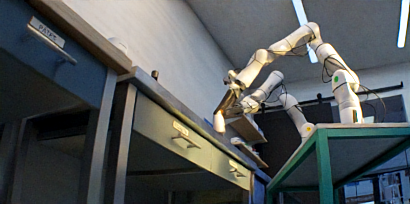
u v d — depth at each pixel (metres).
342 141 1.020
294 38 1.481
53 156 1.158
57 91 0.639
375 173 8.384
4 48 0.458
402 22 2.634
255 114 3.934
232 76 1.481
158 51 2.118
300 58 3.476
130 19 1.851
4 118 0.809
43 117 0.965
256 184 1.848
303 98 3.802
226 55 3.485
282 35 3.109
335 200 1.743
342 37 3.059
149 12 2.079
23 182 0.987
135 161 1.158
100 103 0.700
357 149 1.111
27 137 0.979
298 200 2.944
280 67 3.672
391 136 0.894
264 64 1.505
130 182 1.601
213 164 1.228
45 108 0.727
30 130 0.997
